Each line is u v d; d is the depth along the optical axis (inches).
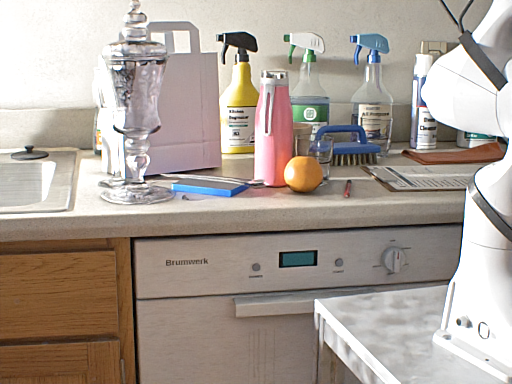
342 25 74.55
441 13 76.23
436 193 56.16
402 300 45.99
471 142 74.93
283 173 57.05
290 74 74.73
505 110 36.32
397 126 77.38
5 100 69.95
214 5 71.68
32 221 47.95
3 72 69.30
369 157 66.29
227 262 52.22
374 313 43.98
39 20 68.83
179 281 51.88
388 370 36.87
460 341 39.24
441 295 46.81
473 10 76.82
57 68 70.22
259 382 55.20
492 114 36.97
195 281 52.10
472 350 38.18
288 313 52.83
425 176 61.09
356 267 54.22
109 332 51.32
